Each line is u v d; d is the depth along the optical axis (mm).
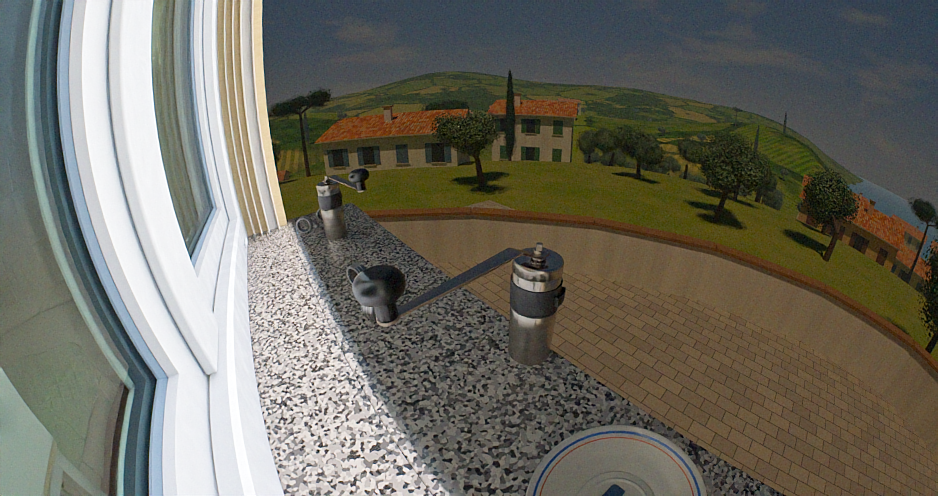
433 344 355
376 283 181
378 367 320
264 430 221
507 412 267
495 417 263
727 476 161
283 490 177
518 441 238
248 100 559
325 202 590
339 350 341
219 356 224
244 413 191
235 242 470
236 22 462
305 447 220
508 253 262
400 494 191
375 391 289
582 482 190
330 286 468
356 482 197
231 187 560
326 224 614
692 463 171
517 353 320
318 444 226
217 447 143
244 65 519
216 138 500
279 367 307
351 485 194
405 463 218
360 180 481
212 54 423
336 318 396
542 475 191
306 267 523
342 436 237
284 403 262
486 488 198
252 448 167
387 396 284
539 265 277
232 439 152
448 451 231
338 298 438
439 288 229
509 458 223
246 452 152
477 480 205
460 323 389
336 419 254
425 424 256
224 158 527
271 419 241
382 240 620
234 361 229
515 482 202
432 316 403
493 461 221
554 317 301
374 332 373
